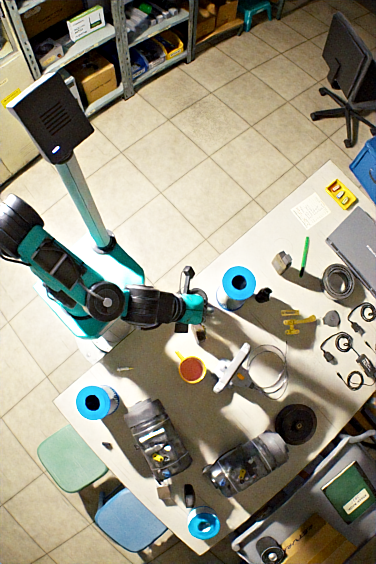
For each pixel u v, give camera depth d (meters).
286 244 1.461
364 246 1.440
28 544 1.735
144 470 1.233
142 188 2.323
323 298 1.412
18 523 1.770
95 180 2.329
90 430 1.261
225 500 1.212
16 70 1.590
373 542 1.791
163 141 2.417
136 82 2.412
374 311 1.401
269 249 1.453
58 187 2.311
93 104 2.347
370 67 2.134
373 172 2.221
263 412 1.300
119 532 1.420
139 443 1.138
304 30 2.813
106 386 1.298
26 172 2.335
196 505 1.204
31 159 2.263
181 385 1.316
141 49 2.409
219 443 1.267
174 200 2.309
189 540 1.165
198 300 0.839
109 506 1.451
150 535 1.422
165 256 2.218
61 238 2.225
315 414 1.301
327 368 1.345
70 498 1.842
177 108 2.493
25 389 1.993
